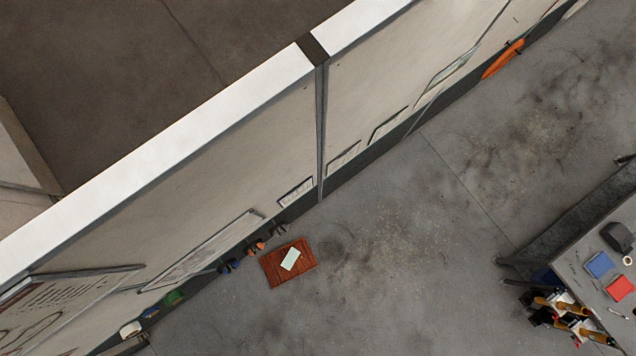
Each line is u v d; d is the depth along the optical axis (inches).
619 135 137.14
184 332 124.49
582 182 133.93
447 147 136.22
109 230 33.12
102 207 29.53
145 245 43.66
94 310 54.42
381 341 124.07
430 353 123.41
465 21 50.87
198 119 30.87
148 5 146.49
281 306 126.04
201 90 140.08
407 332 124.60
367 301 126.38
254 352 123.39
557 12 108.91
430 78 69.37
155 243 45.57
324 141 56.86
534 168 134.84
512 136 137.01
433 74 67.97
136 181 29.91
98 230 31.61
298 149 51.44
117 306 62.28
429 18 40.19
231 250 92.58
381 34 35.21
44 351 56.03
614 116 138.47
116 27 144.74
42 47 143.17
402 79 55.85
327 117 47.25
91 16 145.58
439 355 123.31
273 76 31.57
